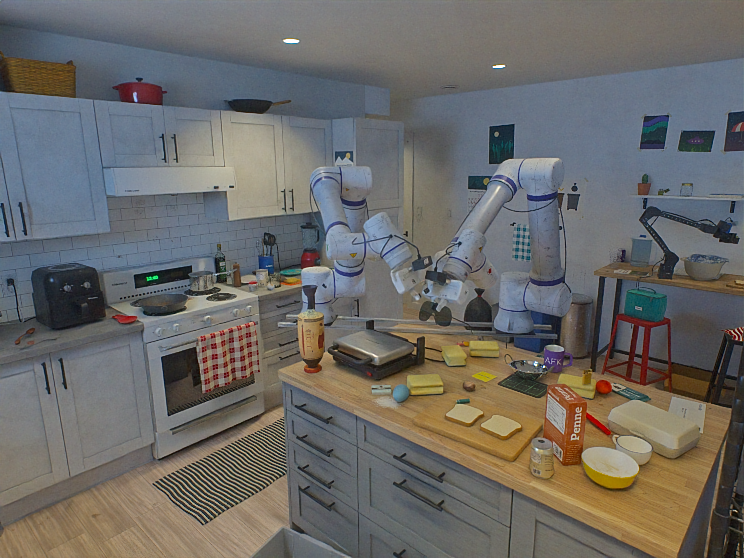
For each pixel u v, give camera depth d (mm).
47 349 2405
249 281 3616
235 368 3170
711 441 1548
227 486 2753
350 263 2533
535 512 1371
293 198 3690
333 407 1911
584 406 1385
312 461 2089
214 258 3684
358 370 2045
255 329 3223
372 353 1987
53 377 2485
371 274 4162
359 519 1924
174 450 3007
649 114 4012
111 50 2979
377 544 1888
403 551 1763
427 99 5421
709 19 2580
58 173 2593
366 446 1817
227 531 2426
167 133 2970
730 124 3672
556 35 2853
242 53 3249
